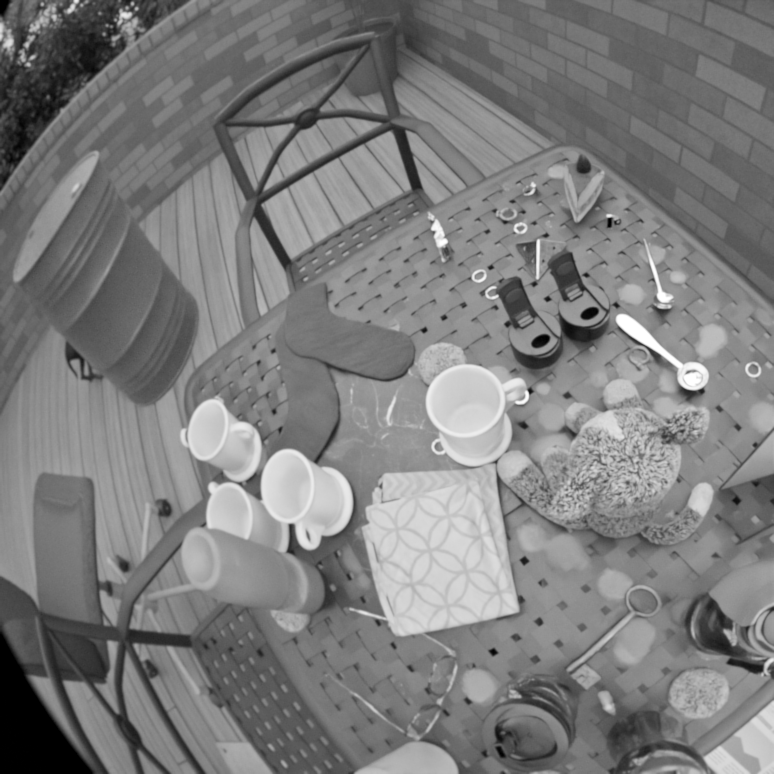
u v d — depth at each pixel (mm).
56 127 787
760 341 690
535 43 1676
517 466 530
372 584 466
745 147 1294
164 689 588
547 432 598
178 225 1711
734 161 1359
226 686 488
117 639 291
